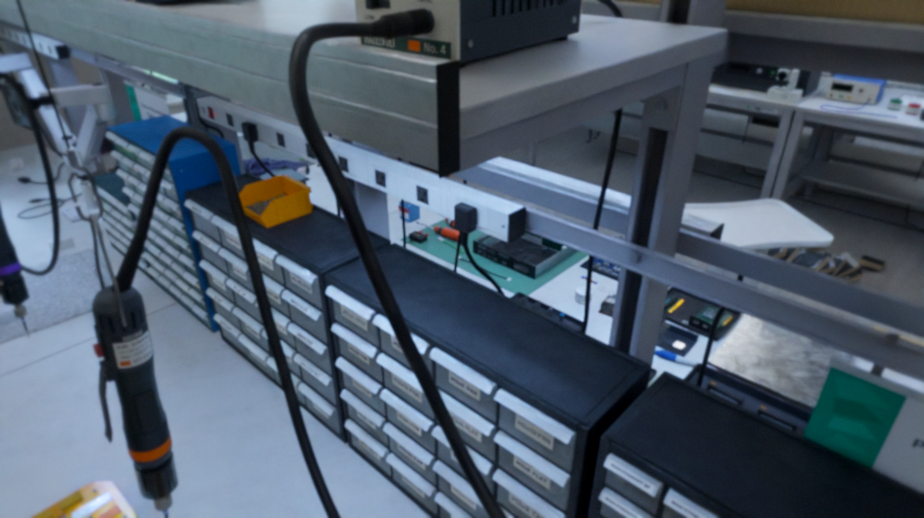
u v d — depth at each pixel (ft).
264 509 3.400
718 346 4.680
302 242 3.473
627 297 2.623
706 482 1.959
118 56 2.003
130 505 3.429
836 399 2.035
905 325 2.010
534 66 1.374
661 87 1.885
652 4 2.265
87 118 5.822
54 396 4.228
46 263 5.873
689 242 2.451
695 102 2.117
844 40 1.837
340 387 3.545
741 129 15.316
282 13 2.227
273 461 3.704
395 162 3.148
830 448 2.113
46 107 5.358
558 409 2.264
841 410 2.036
